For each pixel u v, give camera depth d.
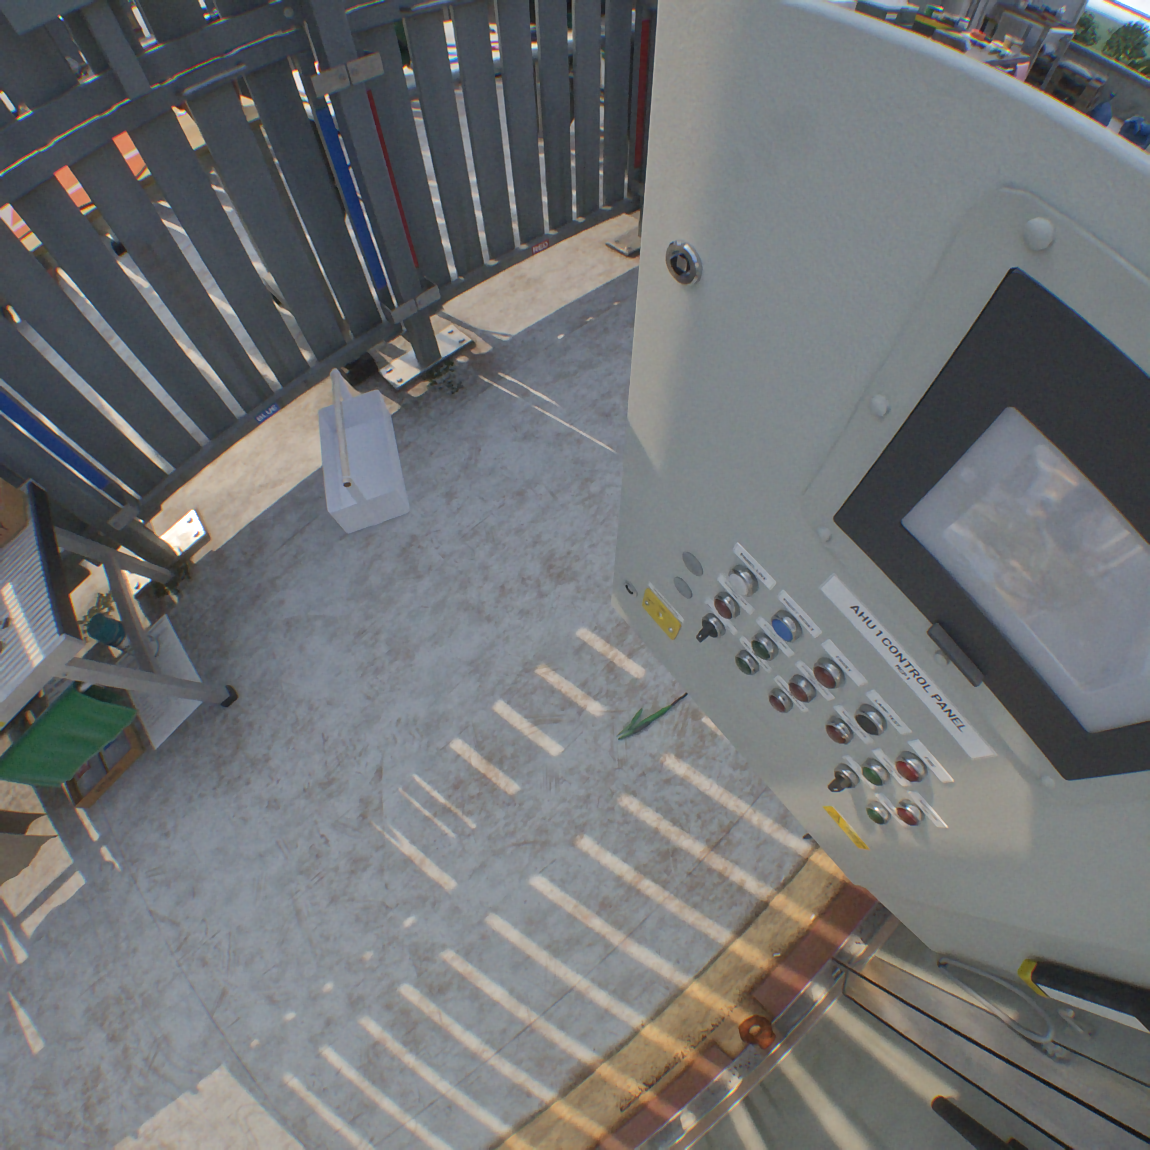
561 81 1.105
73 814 0.934
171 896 0.881
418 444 1.370
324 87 0.713
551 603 1.184
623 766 1.038
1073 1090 0.287
